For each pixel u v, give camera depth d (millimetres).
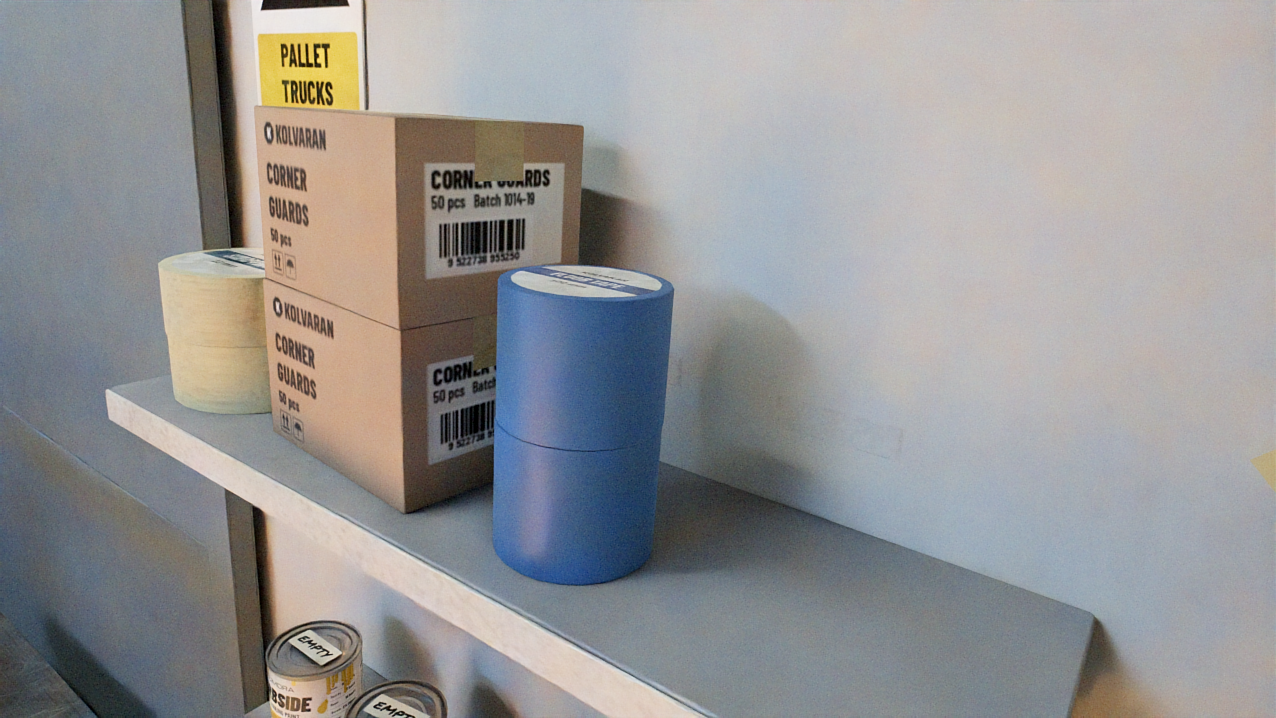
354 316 616
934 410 585
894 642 499
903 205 570
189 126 1026
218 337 769
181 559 1313
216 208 1071
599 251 743
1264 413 469
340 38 898
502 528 555
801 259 624
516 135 610
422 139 552
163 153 1090
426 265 578
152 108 1084
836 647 491
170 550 1333
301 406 706
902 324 586
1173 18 459
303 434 713
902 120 559
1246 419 474
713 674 461
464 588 533
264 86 1005
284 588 1248
